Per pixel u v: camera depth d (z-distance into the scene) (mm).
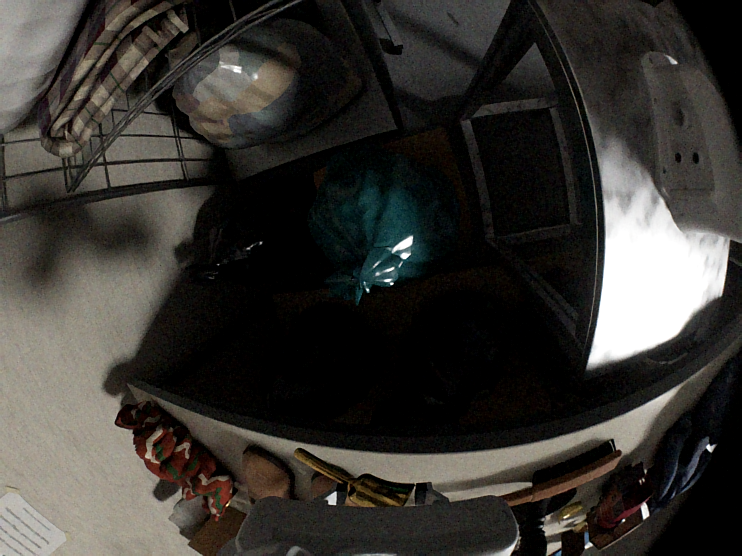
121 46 200
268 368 773
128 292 626
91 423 432
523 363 708
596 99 103
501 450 182
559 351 397
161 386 573
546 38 118
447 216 415
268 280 822
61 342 427
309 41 459
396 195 370
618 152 106
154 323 685
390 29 649
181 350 751
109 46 180
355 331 830
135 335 621
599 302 154
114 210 610
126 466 466
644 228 104
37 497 205
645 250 107
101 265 562
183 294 801
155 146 748
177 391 541
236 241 703
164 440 374
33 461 250
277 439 318
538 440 161
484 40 594
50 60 140
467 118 635
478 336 536
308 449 298
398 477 251
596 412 133
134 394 542
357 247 376
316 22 699
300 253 849
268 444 333
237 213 752
